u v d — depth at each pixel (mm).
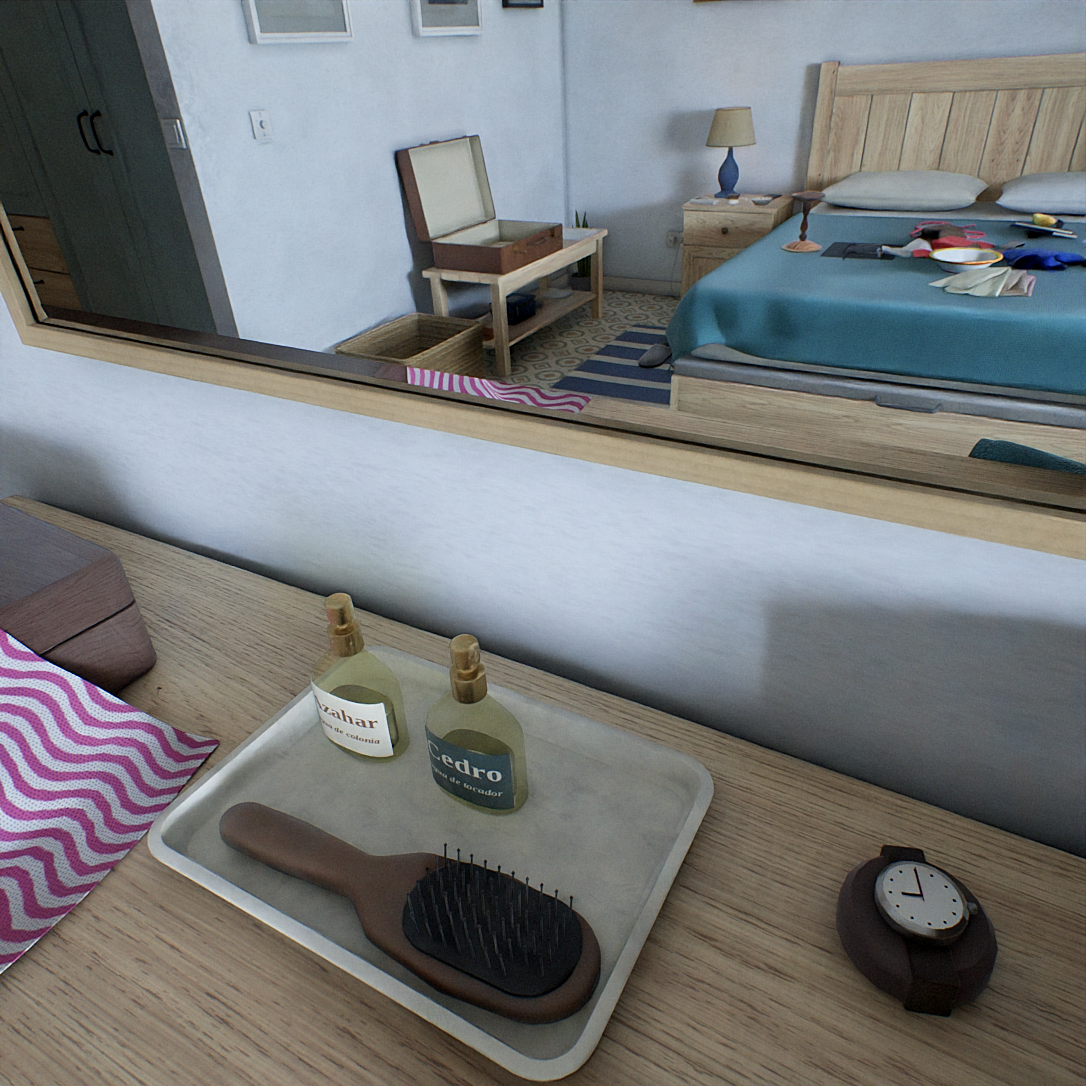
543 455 519
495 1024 380
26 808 494
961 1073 359
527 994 368
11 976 416
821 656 487
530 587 583
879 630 460
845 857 450
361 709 490
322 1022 387
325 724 520
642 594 534
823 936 412
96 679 574
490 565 593
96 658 570
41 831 489
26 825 490
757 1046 370
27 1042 388
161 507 781
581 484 515
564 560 554
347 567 681
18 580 541
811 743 523
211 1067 373
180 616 671
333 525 663
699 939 413
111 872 464
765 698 524
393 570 652
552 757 517
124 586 574
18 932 433
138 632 592
